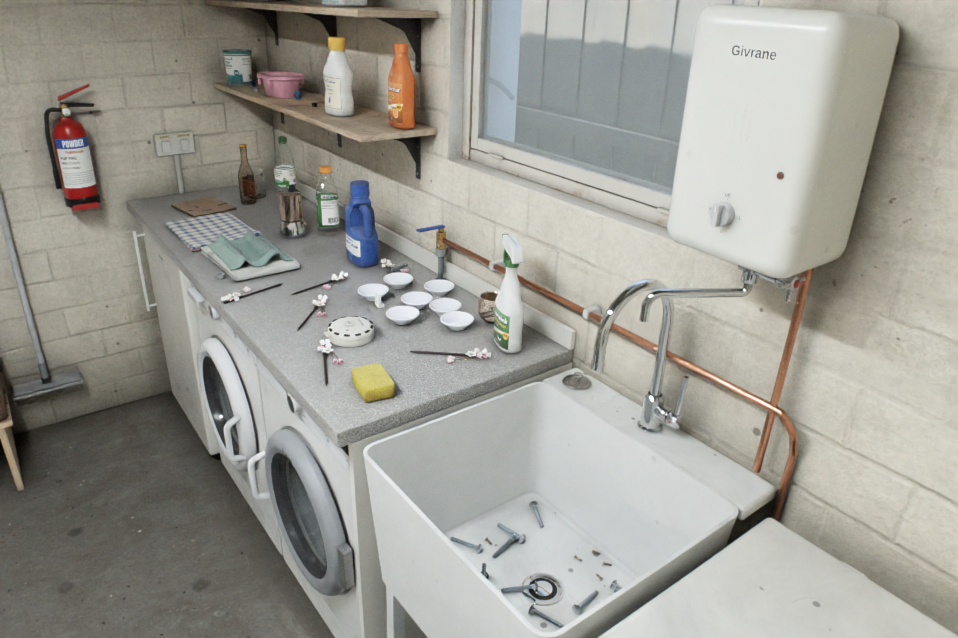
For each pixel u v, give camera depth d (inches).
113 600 79.25
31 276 100.61
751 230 39.04
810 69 34.06
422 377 60.23
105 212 103.84
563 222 63.29
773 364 48.95
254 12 106.30
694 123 40.39
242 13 105.28
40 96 92.94
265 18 103.38
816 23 33.36
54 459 102.35
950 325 38.68
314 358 62.52
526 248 68.52
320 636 76.46
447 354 63.91
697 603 40.99
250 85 104.09
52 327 105.05
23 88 91.33
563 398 61.63
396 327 68.84
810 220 37.46
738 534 55.12
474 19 69.73
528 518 64.38
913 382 41.15
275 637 76.01
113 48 96.31
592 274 61.84
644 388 59.93
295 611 79.44
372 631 63.47
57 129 92.06
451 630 48.38
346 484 59.90
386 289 75.10
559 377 64.23
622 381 61.95
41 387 103.85
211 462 103.74
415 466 57.17
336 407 55.41
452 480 60.42
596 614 40.06
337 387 58.17
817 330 45.58
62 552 85.53
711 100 39.09
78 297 105.87
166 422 112.61
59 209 99.71
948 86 35.86
